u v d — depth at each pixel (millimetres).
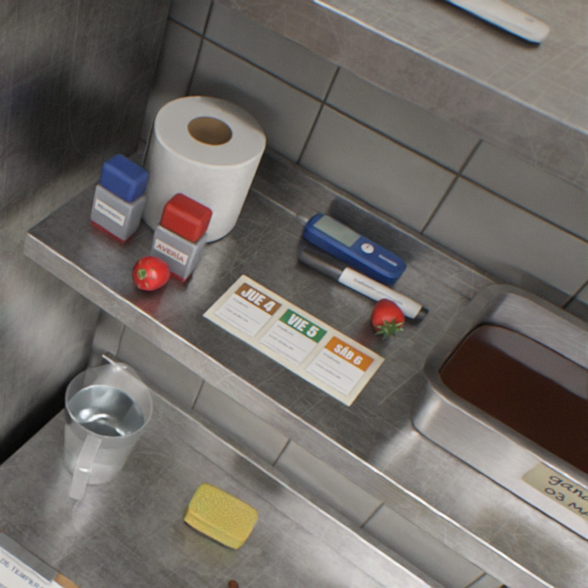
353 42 513
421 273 864
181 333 784
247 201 900
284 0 526
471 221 814
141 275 788
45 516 1185
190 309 803
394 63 505
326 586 1171
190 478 1247
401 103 789
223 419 1241
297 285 836
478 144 769
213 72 898
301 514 1201
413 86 506
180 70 923
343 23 511
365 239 860
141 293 808
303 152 887
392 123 806
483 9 509
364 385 771
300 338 794
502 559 688
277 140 897
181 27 892
